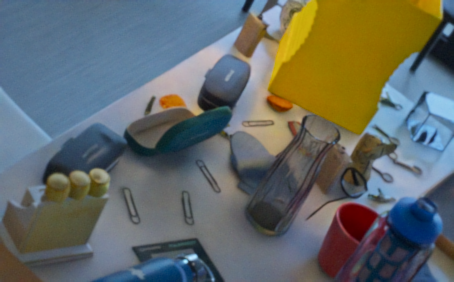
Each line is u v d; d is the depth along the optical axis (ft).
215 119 5.713
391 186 6.519
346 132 6.768
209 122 5.677
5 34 10.329
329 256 5.552
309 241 5.771
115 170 5.534
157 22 11.676
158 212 5.429
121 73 10.659
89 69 10.481
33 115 9.585
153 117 5.920
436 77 13.531
